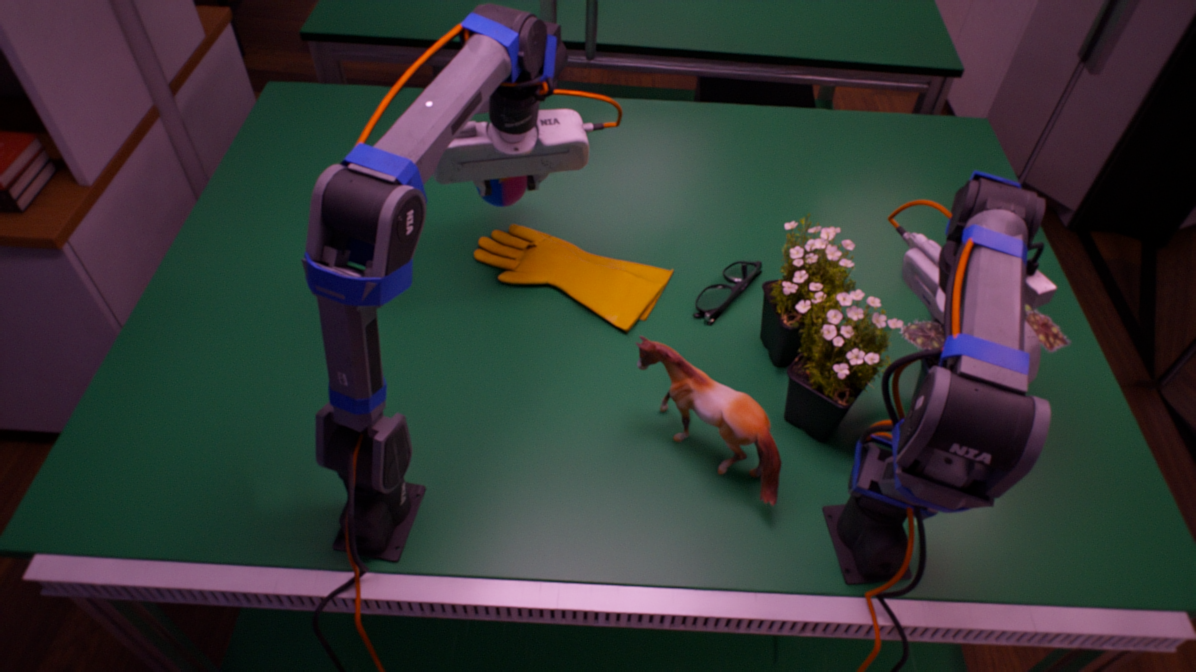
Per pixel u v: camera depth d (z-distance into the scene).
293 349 1.115
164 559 0.905
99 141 1.556
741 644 1.528
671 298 1.207
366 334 0.741
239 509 0.949
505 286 1.212
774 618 0.887
